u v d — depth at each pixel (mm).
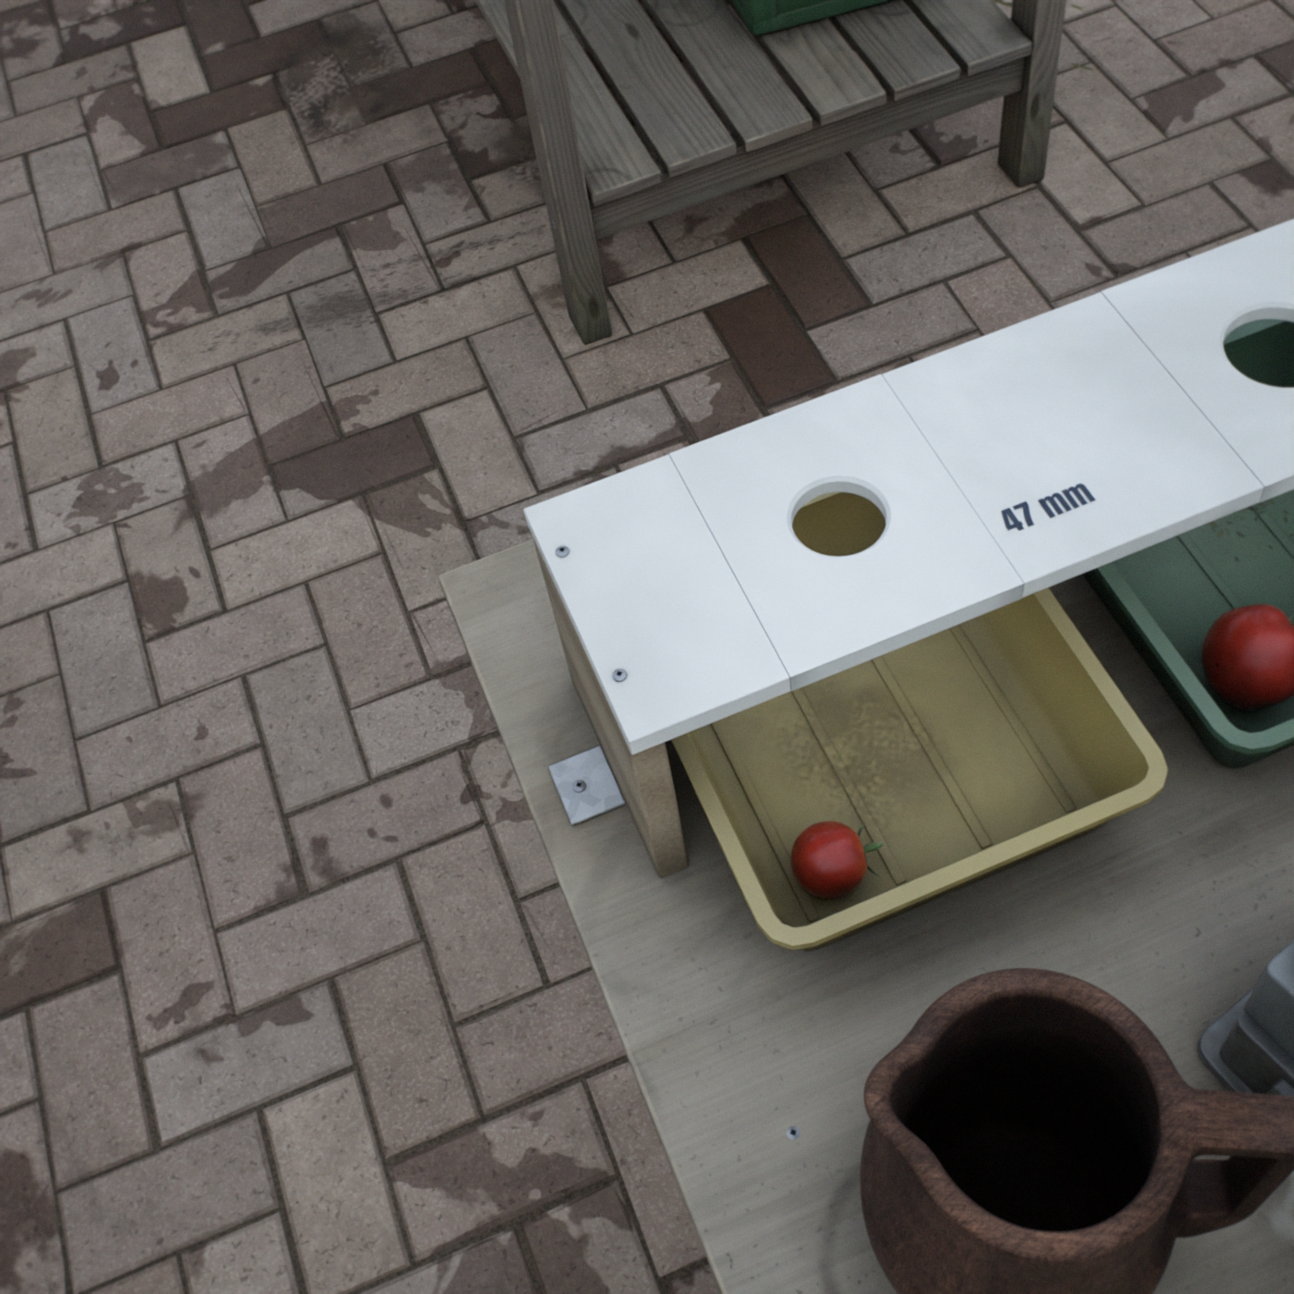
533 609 926
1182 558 898
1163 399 773
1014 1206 700
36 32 2784
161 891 1780
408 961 1701
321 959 1714
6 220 2493
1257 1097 560
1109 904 786
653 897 813
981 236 2254
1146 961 768
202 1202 1575
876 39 2127
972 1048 638
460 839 1780
